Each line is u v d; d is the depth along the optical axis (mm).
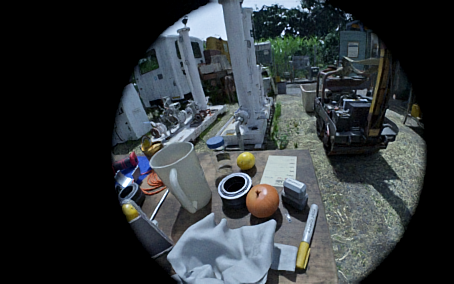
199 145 2469
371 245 899
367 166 1605
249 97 2057
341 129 1450
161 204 377
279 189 391
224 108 3823
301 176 425
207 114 3084
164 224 321
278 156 521
